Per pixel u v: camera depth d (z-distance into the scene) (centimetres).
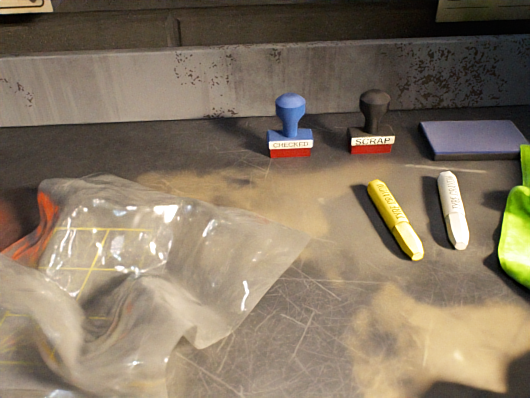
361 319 36.8
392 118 60.9
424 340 35.2
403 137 57.3
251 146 56.4
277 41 59.8
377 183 47.4
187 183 50.9
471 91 61.2
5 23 57.1
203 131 59.3
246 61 57.3
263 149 55.9
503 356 34.0
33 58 55.8
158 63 56.9
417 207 47.1
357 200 48.1
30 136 59.2
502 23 60.2
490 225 44.8
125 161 54.5
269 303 38.2
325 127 59.5
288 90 59.9
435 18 58.6
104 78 57.7
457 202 44.9
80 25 57.4
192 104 60.3
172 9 57.1
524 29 60.5
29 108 59.5
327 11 58.2
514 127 56.3
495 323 36.2
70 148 56.8
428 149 54.5
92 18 57.3
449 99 61.7
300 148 53.8
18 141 58.3
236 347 35.0
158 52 56.2
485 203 47.4
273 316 37.2
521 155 52.0
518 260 39.9
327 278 40.1
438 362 33.7
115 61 56.5
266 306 37.9
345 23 58.9
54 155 55.7
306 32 59.3
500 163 52.7
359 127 54.6
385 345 34.9
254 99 60.4
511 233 43.2
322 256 42.1
